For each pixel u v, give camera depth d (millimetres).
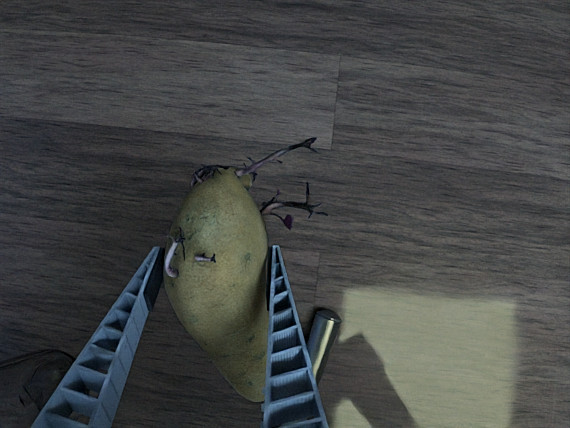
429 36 531
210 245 189
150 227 499
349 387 473
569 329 480
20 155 512
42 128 516
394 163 508
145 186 506
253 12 536
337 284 489
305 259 493
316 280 490
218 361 209
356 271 491
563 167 507
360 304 486
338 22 534
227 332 199
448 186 504
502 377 473
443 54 528
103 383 148
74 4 540
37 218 501
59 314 485
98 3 540
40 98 522
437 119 516
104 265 493
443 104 518
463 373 474
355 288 488
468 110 517
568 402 468
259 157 510
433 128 514
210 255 189
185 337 481
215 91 522
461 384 473
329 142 512
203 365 477
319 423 136
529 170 507
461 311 484
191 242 191
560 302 485
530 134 513
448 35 531
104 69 527
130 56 529
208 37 532
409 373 475
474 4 538
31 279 491
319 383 459
